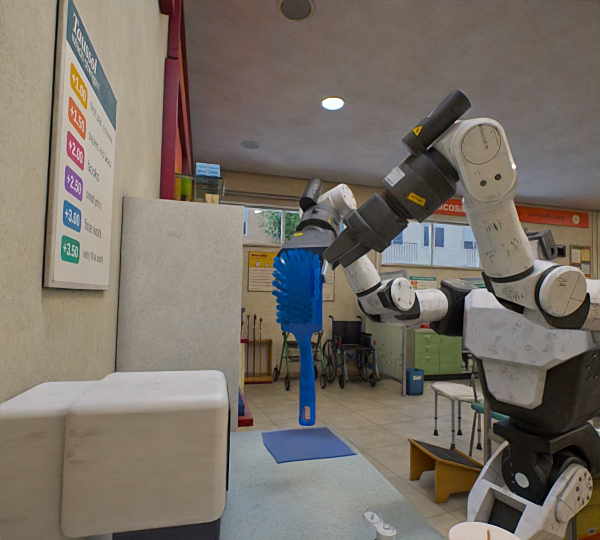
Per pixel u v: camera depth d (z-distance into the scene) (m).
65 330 0.572
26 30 0.419
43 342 0.493
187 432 0.253
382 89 3.172
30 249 0.447
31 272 0.451
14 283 0.412
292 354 5.475
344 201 0.794
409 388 4.622
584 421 0.813
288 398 4.367
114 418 0.243
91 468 0.239
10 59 0.387
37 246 0.465
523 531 0.737
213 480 0.256
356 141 4.237
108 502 0.240
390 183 0.537
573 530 1.380
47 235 0.484
